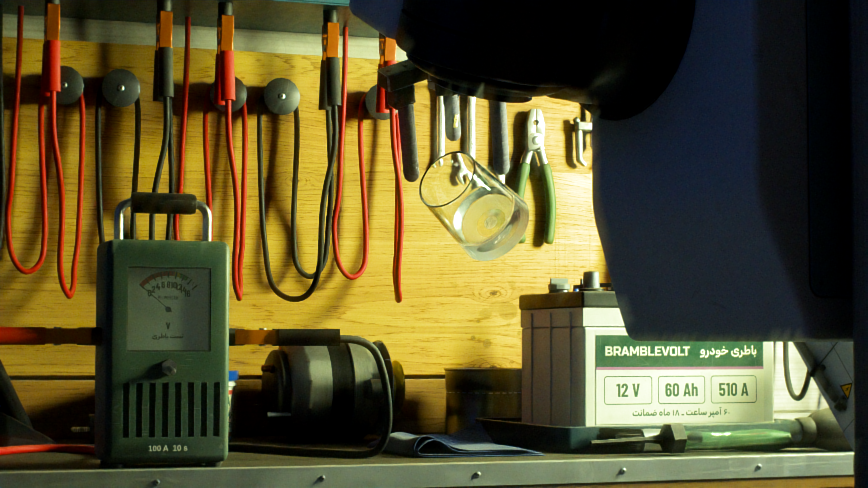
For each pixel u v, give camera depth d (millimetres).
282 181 2174
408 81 1758
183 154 2083
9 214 2021
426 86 2249
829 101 968
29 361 2053
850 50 945
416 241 2232
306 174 2186
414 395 2219
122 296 1574
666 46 996
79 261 2080
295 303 2171
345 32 2162
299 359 2014
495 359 2261
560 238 2303
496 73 958
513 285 2275
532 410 1988
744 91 947
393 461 1681
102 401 1580
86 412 2073
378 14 1027
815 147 960
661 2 984
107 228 2094
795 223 951
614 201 1045
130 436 1570
